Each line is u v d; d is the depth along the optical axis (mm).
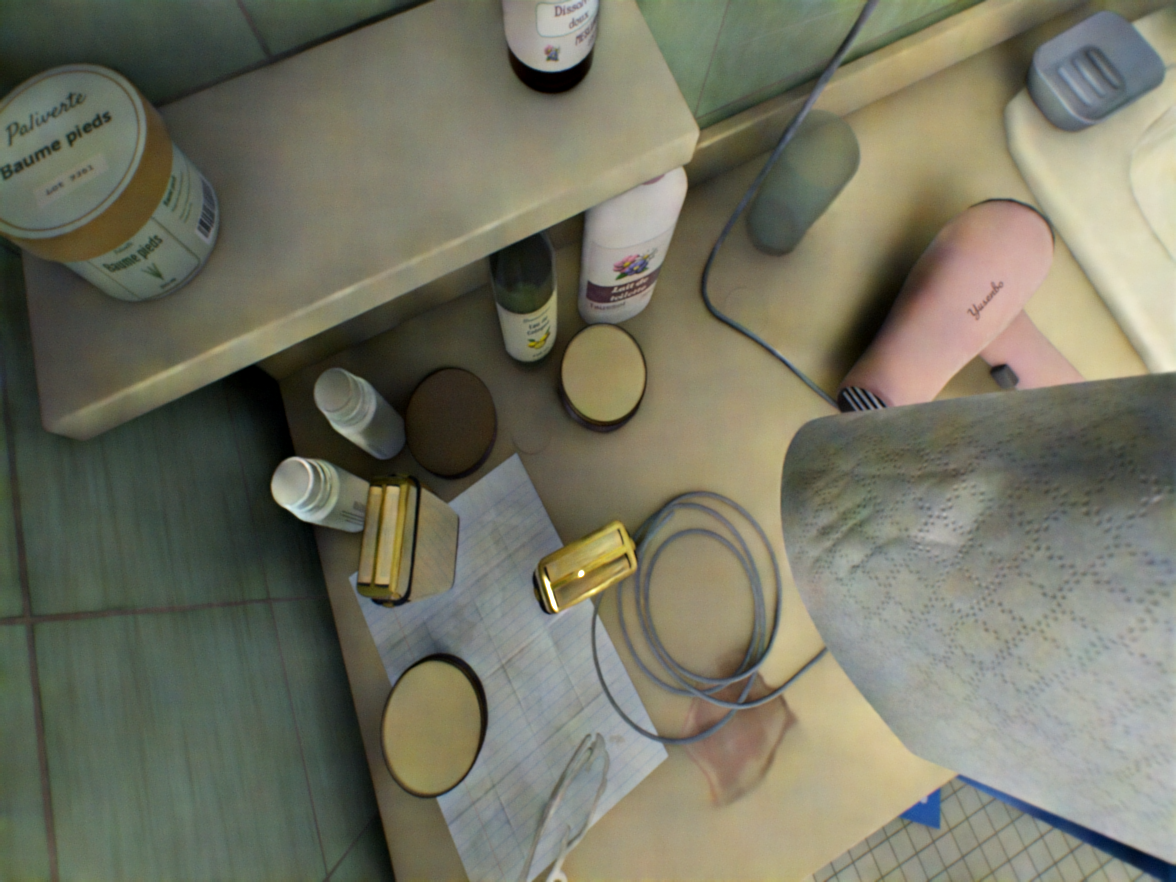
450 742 337
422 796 326
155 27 200
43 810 158
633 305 407
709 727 357
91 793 173
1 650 161
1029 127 465
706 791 348
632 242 322
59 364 193
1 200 162
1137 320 422
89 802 172
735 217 325
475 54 230
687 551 385
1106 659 101
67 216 161
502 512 390
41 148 167
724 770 351
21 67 192
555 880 335
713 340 427
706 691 359
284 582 341
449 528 347
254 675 279
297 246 206
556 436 406
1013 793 152
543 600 250
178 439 282
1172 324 419
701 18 323
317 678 342
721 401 414
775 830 343
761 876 336
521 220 216
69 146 167
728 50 359
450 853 338
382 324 414
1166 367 414
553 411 411
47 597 181
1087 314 436
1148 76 459
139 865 181
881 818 345
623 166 218
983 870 1062
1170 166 609
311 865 273
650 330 428
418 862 336
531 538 386
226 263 204
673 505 390
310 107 223
